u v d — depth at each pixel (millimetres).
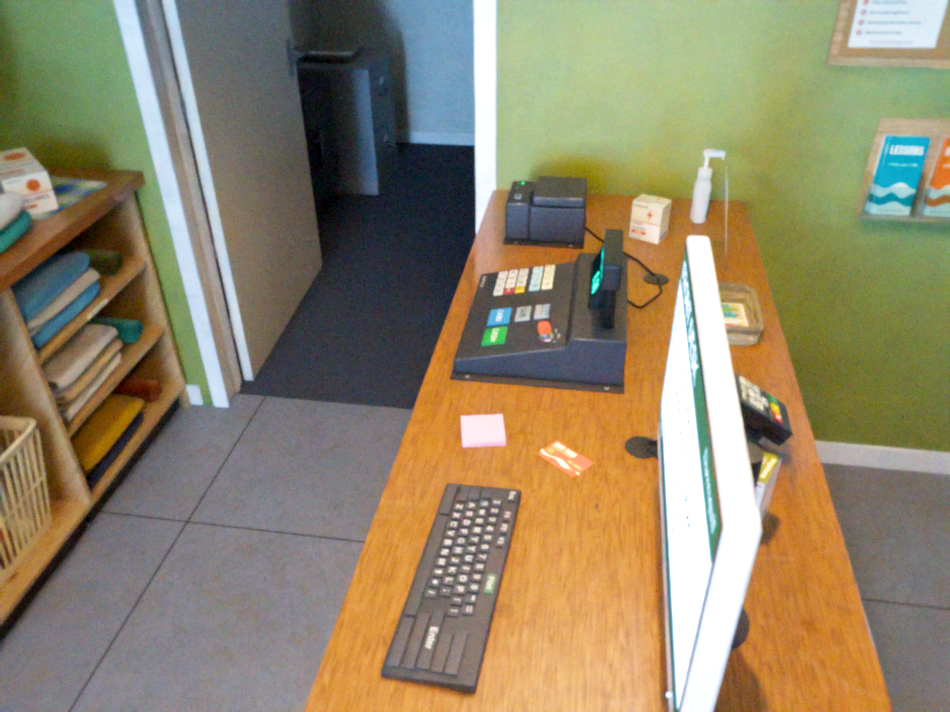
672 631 888
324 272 3889
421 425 1451
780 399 1502
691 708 776
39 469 2392
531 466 1357
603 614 1106
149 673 2081
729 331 1633
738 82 2088
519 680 1023
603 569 1171
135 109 2402
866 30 1961
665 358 1619
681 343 1024
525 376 1558
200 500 2604
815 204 2236
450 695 1007
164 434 2885
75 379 2371
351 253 4053
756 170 2209
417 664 1024
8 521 2160
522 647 1064
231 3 2739
